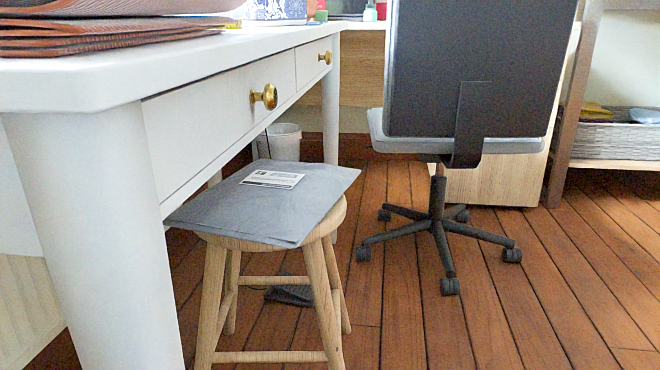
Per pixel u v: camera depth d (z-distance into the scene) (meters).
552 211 1.760
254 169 0.829
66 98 0.196
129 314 0.276
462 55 0.976
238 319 1.148
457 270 1.360
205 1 0.385
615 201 1.851
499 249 1.480
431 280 1.310
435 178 1.375
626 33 2.004
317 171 0.825
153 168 0.318
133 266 0.274
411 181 2.079
